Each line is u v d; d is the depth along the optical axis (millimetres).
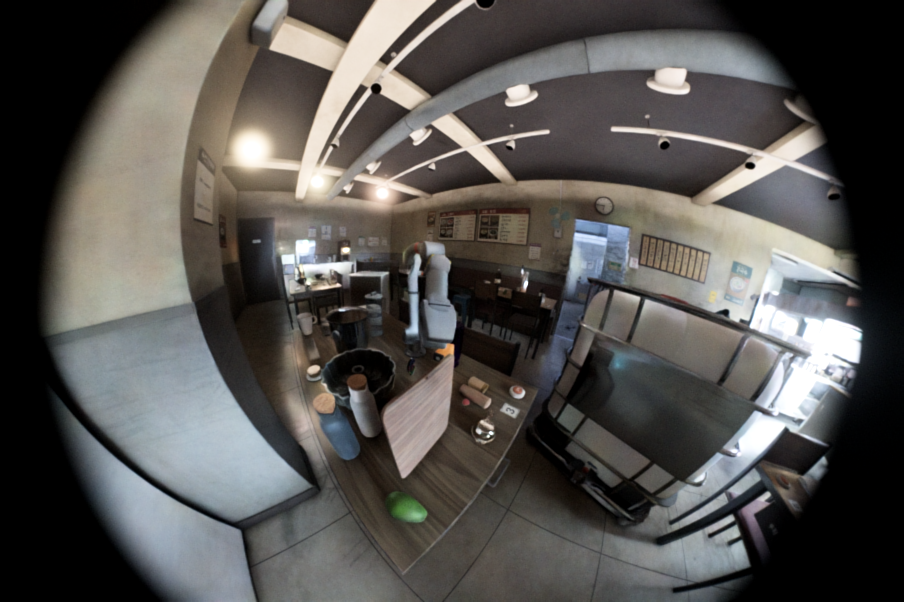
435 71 639
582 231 3615
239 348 380
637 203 1425
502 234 3050
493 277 3282
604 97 482
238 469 201
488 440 388
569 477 619
